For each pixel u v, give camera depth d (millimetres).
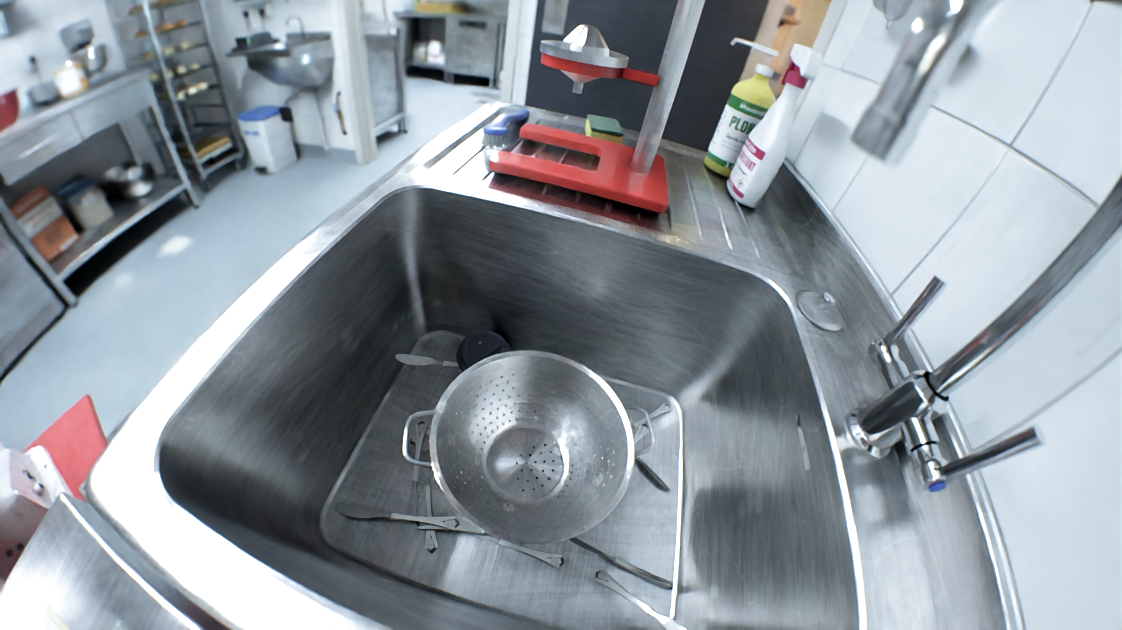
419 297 551
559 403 499
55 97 792
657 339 517
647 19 1244
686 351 519
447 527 392
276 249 1562
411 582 353
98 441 295
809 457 267
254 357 258
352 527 385
